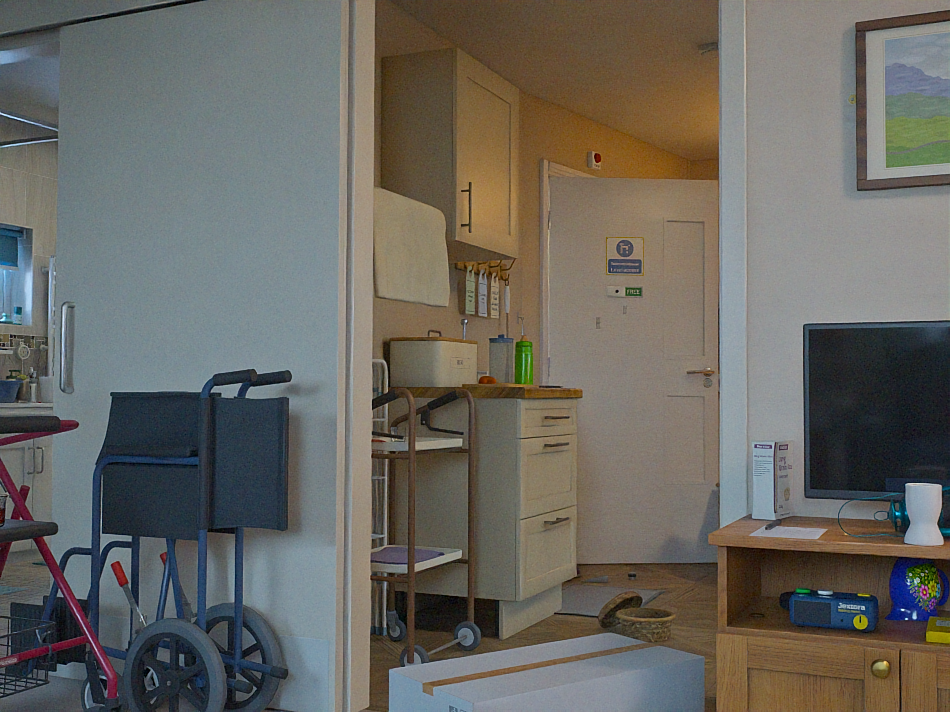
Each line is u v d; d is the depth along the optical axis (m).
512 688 2.109
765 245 2.529
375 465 3.981
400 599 4.111
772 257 2.521
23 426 2.333
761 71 2.547
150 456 2.801
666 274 5.693
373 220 3.375
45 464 5.764
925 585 2.195
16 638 3.004
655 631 3.848
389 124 4.145
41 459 5.730
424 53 4.092
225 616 2.912
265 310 3.041
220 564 3.077
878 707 1.996
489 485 3.923
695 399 5.707
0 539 2.359
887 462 2.202
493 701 2.034
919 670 1.969
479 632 3.691
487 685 2.130
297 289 2.999
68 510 3.318
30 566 5.487
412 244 3.618
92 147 3.326
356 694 2.978
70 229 3.352
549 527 4.129
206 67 3.155
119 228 3.271
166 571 2.863
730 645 2.111
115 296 3.269
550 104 5.684
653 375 5.672
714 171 6.996
